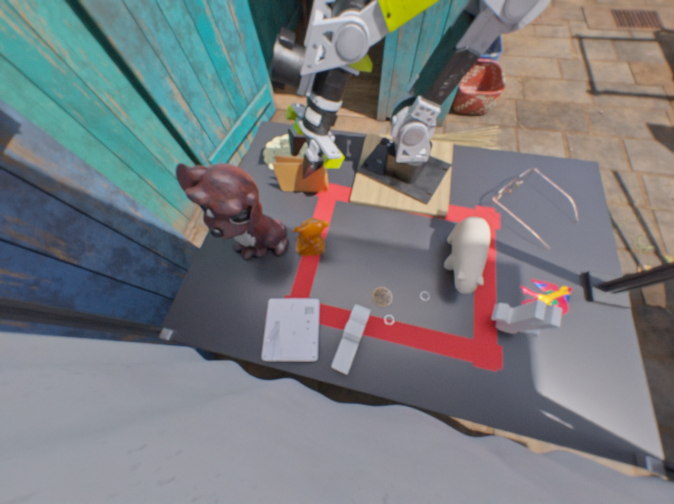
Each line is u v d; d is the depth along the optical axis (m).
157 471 0.096
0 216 0.451
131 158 1.057
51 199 0.531
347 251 0.523
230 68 1.290
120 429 0.115
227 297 0.497
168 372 0.265
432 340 0.445
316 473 0.147
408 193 0.546
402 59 1.339
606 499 0.212
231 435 0.148
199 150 1.274
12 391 0.137
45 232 0.517
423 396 0.411
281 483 0.122
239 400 0.212
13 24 0.682
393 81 1.449
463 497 0.137
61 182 0.552
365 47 0.325
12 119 0.475
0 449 0.095
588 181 0.559
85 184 0.603
